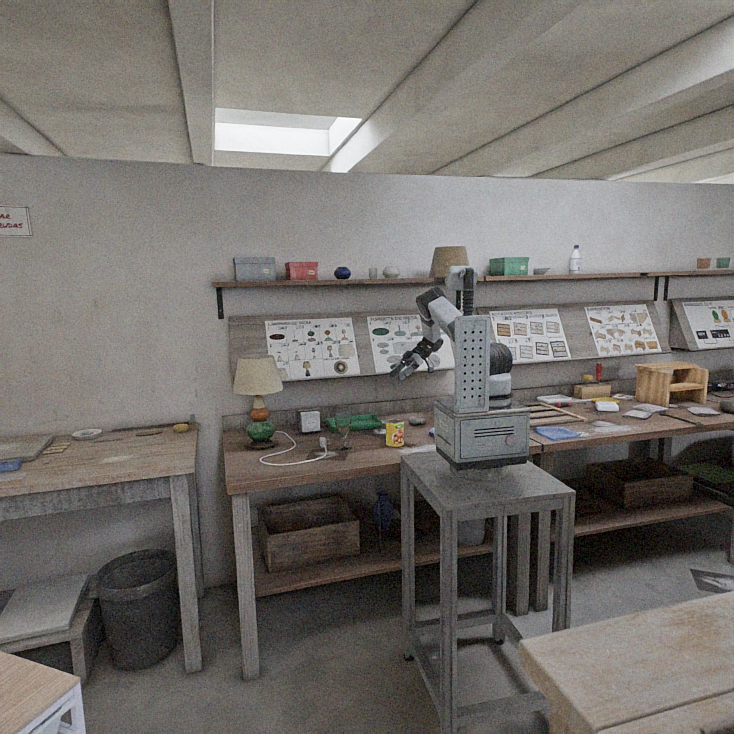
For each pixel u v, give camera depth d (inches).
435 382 108.85
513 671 78.66
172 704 74.22
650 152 154.89
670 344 124.35
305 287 97.71
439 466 71.44
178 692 76.29
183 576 77.12
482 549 90.59
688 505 106.67
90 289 87.41
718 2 81.88
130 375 91.34
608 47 95.61
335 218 97.27
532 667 32.45
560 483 64.81
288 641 86.04
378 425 95.89
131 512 95.18
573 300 115.44
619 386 121.90
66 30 85.49
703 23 88.32
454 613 61.51
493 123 138.86
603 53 98.05
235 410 97.62
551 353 108.91
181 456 76.97
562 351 109.78
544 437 88.61
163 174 87.80
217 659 82.51
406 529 76.91
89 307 87.80
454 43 85.37
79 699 44.32
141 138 146.65
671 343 124.07
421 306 75.62
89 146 154.64
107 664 82.37
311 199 95.44
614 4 80.87
